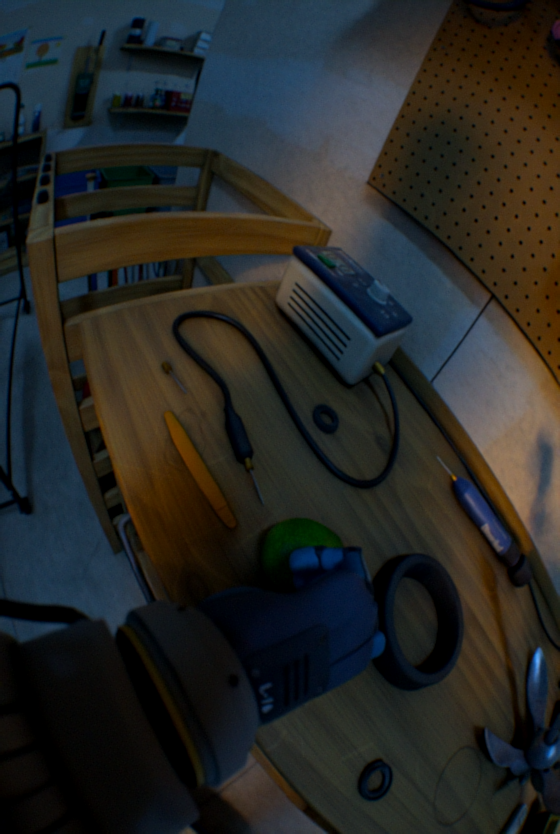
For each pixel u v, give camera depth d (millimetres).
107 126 1378
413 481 387
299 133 530
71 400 415
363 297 388
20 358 1136
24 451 944
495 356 396
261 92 551
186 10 928
